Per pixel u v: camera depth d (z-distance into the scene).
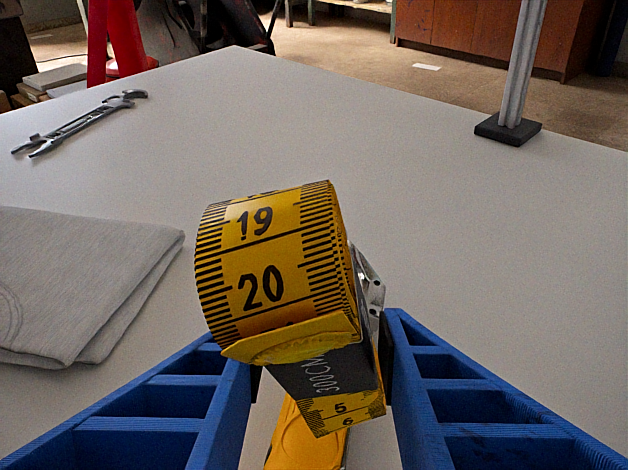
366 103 0.724
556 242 0.449
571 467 0.072
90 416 0.075
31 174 0.586
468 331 0.368
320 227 0.072
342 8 4.298
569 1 2.661
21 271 0.415
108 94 0.791
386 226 0.478
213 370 0.098
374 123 0.667
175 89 0.798
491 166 0.563
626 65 2.904
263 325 0.075
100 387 0.339
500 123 0.619
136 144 0.641
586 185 0.524
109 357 0.360
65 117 0.721
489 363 0.344
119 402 0.080
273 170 0.574
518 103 0.593
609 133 2.367
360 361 0.102
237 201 0.081
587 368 0.338
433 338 0.102
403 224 0.479
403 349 0.097
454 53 3.319
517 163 0.567
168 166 0.590
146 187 0.553
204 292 0.072
